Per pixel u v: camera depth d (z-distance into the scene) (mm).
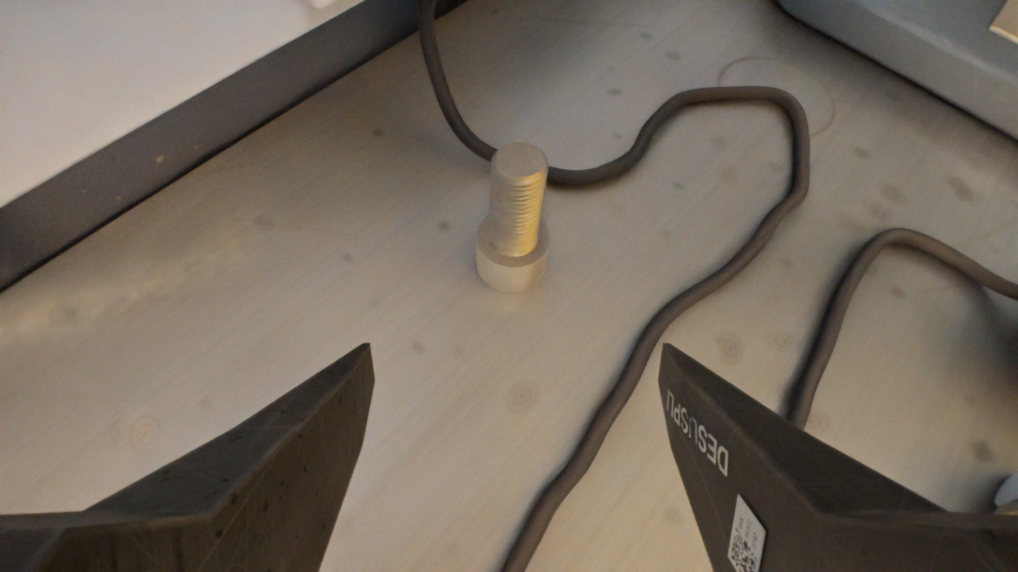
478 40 330
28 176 175
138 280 238
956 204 287
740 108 314
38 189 240
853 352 240
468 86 310
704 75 326
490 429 215
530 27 339
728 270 250
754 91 312
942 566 53
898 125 315
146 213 256
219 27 195
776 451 84
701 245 264
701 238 266
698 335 240
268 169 273
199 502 72
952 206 286
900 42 324
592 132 297
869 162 299
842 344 242
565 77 318
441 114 298
